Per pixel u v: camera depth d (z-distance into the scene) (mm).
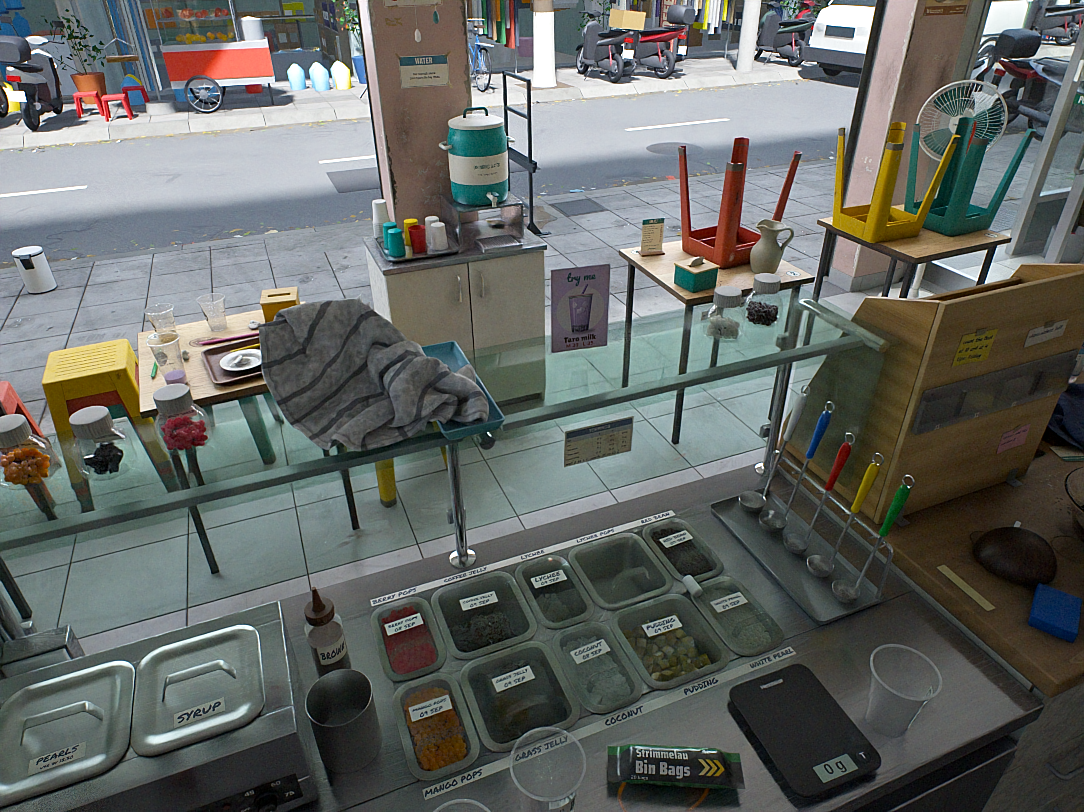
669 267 3060
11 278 5028
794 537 1426
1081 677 1119
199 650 1022
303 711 1079
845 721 1082
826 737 1060
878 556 1397
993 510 1434
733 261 3027
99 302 4645
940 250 3178
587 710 1125
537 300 3210
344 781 1034
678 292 2832
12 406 2813
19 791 849
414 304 2994
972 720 1099
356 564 2590
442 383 1003
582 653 1205
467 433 987
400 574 1380
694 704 1131
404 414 977
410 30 2895
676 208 6156
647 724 1103
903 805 1104
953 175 3537
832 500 1355
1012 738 1200
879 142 4131
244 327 2626
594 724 1104
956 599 1242
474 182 3010
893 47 3914
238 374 2321
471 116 2993
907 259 3147
